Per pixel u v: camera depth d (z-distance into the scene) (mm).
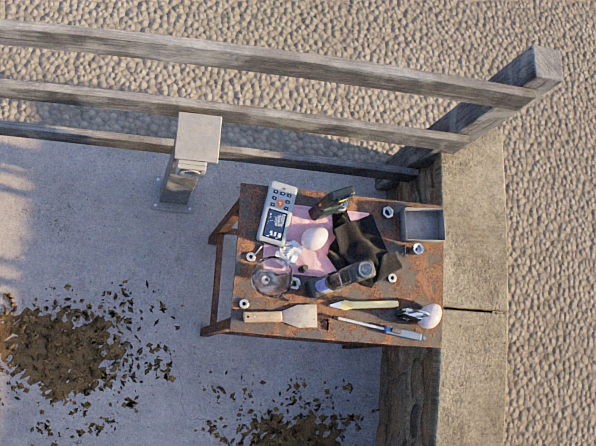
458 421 1799
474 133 1839
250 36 2688
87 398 2292
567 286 2408
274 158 2214
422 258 1728
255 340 2350
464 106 1816
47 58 2652
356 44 2685
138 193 2496
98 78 2630
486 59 2679
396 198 2412
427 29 2712
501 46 2699
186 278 2411
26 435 2254
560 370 2315
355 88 2630
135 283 2405
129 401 2289
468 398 1817
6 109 2592
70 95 1893
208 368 2323
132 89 2618
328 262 1724
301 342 2348
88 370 2314
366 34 2699
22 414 2274
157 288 2400
